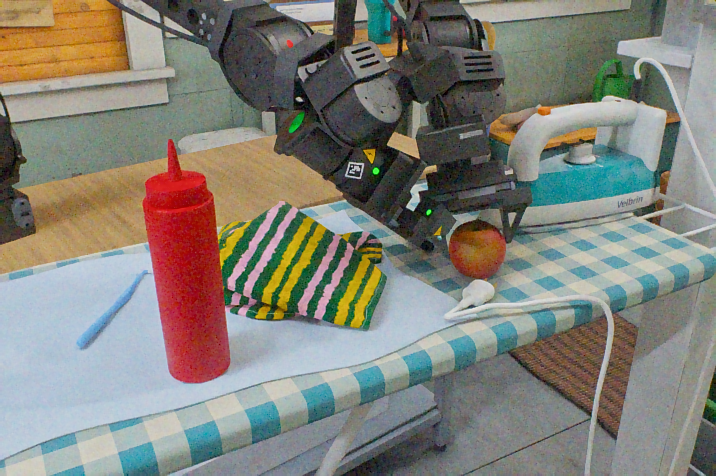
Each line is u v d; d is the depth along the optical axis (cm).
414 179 64.1
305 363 61.6
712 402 150.4
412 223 63.2
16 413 55.8
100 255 81.4
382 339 65.0
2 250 105.5
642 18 310.8
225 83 229.1
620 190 88.3
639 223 88.7
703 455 147.9
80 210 119.4
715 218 95.1
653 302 115.9
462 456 173.8
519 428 183.0
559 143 257.0
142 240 108.4
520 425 184.0
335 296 67.1
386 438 160.4
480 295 69.6
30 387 58.8
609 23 302.2
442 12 77.9
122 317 68.8
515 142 83.4
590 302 71.6
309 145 62.1
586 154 89.3
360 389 59.7
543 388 198.1
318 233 74.0
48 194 126.2
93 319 68.5
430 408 168.1
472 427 183.4
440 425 171.0
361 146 62.3
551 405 191.3
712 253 81.1
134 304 70.9
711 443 145.8
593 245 83.0
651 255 80.5
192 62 221.2
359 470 169.7
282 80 60.4
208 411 56.0
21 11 191.3
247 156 144.8
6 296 72.7
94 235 110.2
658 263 78.7
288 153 64.0
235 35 62.0
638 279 75.4
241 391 58.3
